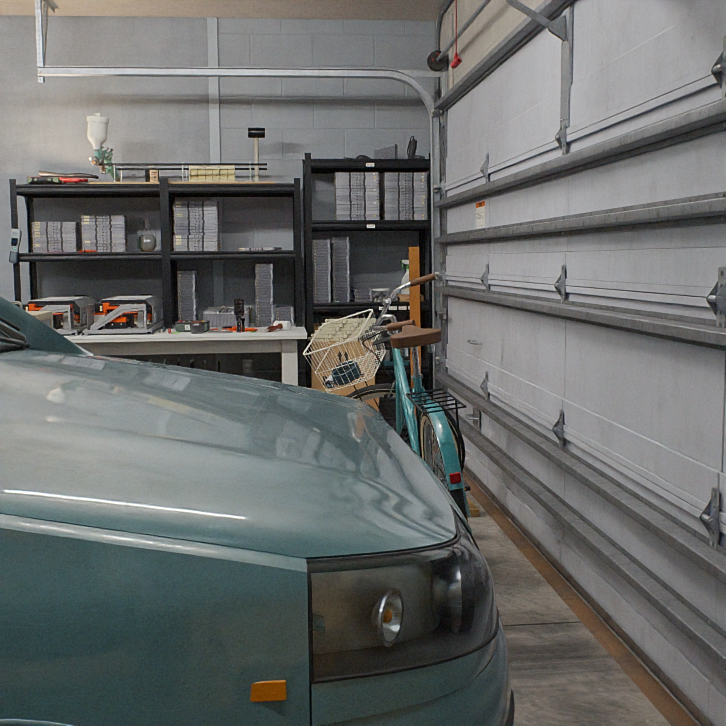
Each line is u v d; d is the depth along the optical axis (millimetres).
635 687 2610
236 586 1097
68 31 6093
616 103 2900
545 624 3071
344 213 5936
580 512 3359
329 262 5966
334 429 1944
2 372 1803
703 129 2311
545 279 3687
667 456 2586
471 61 5241
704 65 2308
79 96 6143
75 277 6263
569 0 3314
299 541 1173
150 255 5831
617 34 2903
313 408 2168
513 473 4034
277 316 5990
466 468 5248
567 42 3340
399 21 6292
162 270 5839
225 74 5690
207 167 5983
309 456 1595
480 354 4931
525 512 4064
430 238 5980
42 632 1055
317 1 5818
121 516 1135
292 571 1116
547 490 3705
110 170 5891
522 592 3370
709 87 2307
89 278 6273
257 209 6333
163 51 6164
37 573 1056
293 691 1129
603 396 3103
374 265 6449
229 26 6188
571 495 3458
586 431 3254
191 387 2068
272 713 1125
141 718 1088
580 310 3122
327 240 5951
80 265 6258
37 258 5763
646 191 2712
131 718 1086
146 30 6139
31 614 1052
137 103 6183
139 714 1087
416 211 5985
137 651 1077
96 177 6016
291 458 1543
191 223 5999
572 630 3019
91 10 5961
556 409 3596
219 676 1103
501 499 4489
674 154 2517
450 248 5676
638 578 2689
